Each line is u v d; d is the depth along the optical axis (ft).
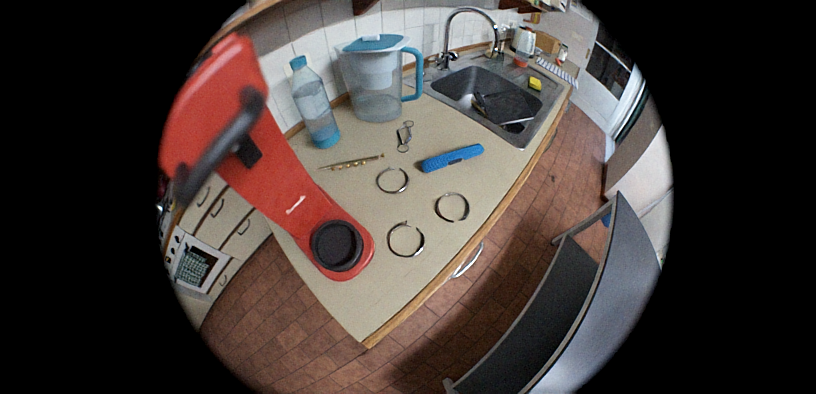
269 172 0.774
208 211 2.164
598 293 1.388
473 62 2.588
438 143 1.747
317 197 1.181
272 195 0.860
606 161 5.473
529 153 1.723
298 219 1.134
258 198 0.785
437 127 1.841
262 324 3.140
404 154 1.689
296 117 1.739
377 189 1.536
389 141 1.758
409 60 2.301
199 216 1.982
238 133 0.175
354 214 1.442
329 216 1.355
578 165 5.404
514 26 3.197
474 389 2.126
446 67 2.350
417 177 1.584
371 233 1.378
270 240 4.243
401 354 3.161
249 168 0.635
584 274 3.055
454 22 2.171
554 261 3.325
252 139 0.602
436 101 2.037
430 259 1.297
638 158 2.740
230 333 2.668
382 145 1.737
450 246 1.337
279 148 0.754
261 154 0.658
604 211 2.415
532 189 4.936
